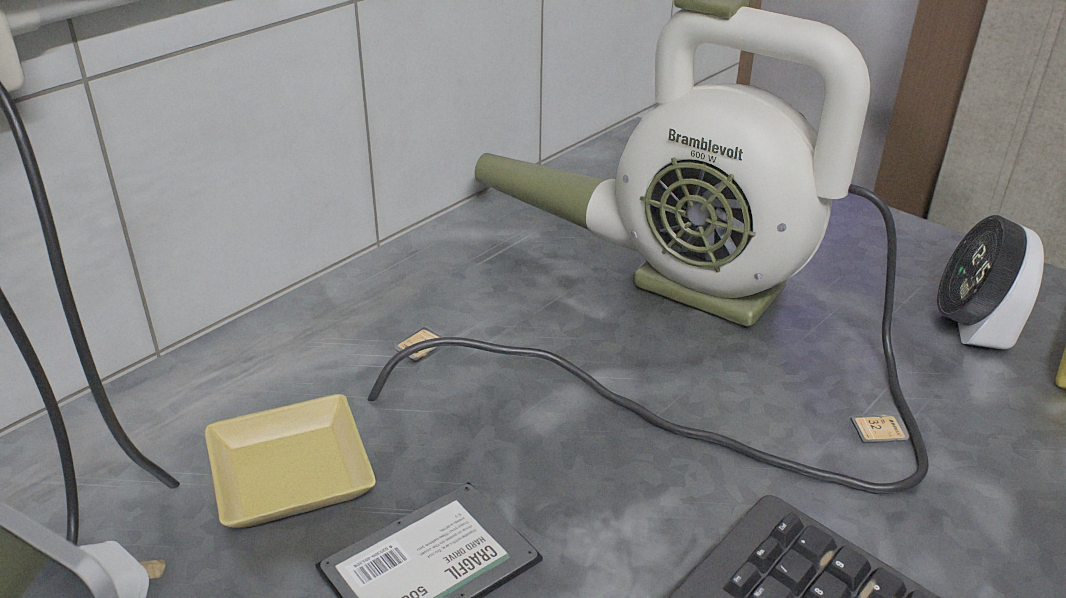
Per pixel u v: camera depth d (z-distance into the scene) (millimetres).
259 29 637
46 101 551
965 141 1843
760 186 640
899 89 1933
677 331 706
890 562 534
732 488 579
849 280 764
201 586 515
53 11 517
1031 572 530
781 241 654
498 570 518
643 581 522
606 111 974
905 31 2059
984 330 680
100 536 542
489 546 531
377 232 795
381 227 797
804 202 642
